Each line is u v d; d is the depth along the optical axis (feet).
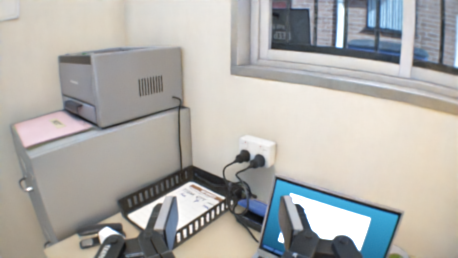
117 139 2.774
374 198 2.311
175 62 3.295
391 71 2.162
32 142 2.276
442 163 1.835
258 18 2.837
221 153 3.409
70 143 2.379
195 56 3.255
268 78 2.697
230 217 2.876
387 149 2.138
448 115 1.727
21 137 2.393
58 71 3.391
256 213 2.833
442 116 1.763
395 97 1.980
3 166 2.925
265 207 2.709
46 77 3.262
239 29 2.783
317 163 2.612
